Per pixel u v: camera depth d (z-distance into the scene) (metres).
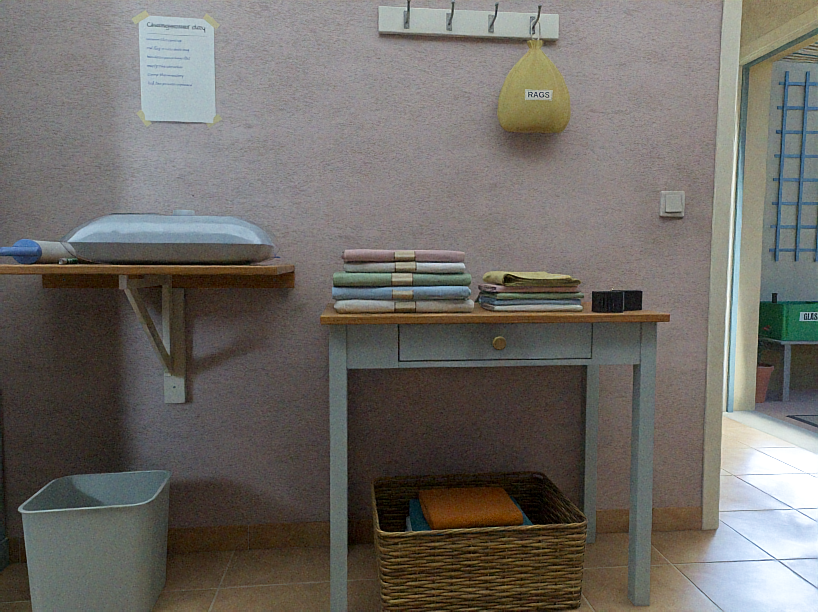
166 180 1.713
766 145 3.426
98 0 1.660
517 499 1.837
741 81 3.360
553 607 1.496
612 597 1.565
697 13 1.842
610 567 1.720
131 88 1.685
